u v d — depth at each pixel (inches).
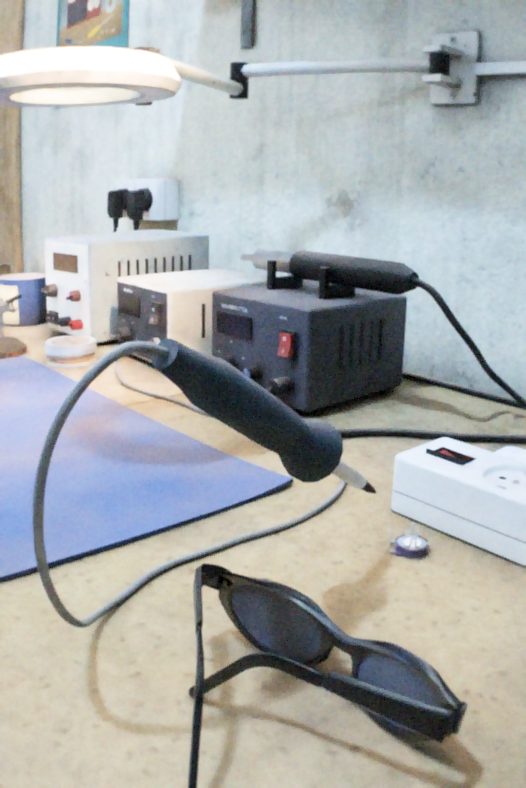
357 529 17.08
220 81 27.57
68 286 35.20
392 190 30.75
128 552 15.70
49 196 56.84
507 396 28.29
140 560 15.39
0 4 58.73
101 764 9.43
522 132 25.41
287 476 19.51
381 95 30.08
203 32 38.37
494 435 22.91
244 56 36.19
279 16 33.68
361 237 32.63
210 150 39.79
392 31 28.82
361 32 30.09
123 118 46.25
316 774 9.44
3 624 12.69
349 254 33.39
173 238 36.46
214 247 41.07
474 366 29.26
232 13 36.24
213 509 17.70
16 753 9.44
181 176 42.32
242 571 15.10
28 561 14.76
